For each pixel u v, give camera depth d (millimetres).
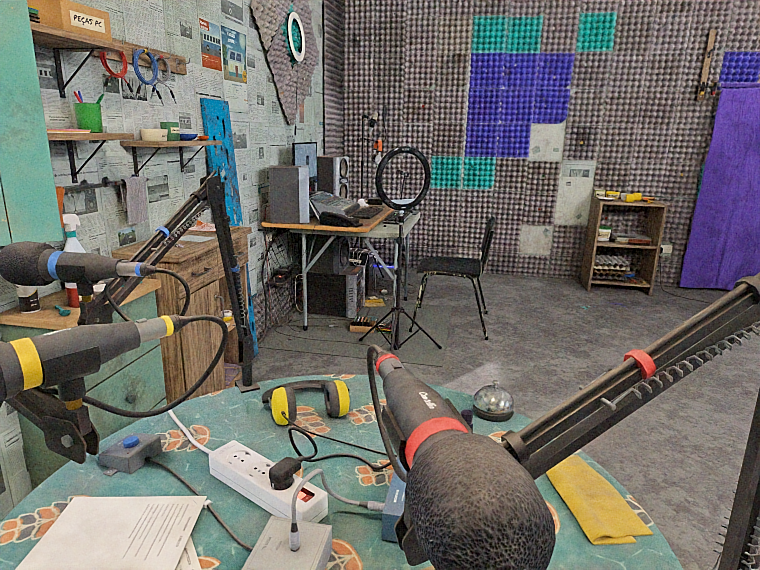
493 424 1051
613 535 752
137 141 1972
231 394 1148
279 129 3537
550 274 4995
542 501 222
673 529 1804
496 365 3064
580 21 4361
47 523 764
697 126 4405
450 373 2948
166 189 2309
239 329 1116
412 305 4092
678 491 1999
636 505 827
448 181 4944
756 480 453
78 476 867
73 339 404
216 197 972
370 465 901
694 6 4169
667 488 2015
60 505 800
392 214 3674
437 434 273
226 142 2747
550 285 4739
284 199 3193
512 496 214
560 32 4427
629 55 4377
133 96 2046
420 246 5166
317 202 3505
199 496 814
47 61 1633
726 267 4570
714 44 4215
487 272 5109
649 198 4523
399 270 3008
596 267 4551
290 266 3662
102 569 680
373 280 4779
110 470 878
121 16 1946
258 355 3131
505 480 221
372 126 4357
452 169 4925
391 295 4347
